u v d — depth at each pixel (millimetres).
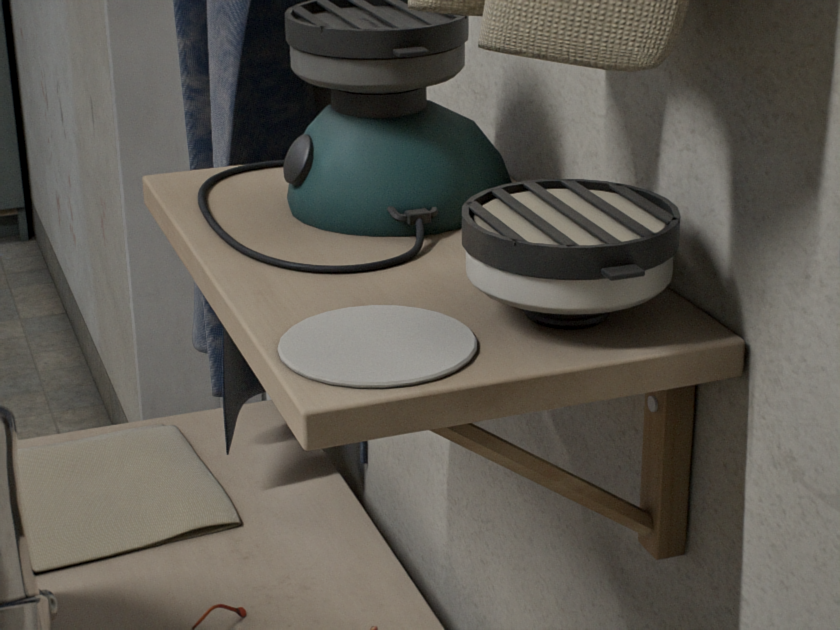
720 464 718
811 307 628
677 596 779
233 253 784
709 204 694
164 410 2537
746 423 690
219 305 742
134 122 2350
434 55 786
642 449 752
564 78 820
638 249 650
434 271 757
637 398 790
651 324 693
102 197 2615
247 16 1059
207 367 2536
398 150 799
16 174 3787
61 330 3340
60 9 2792
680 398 725
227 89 1093
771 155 641
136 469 1279
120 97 2330
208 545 1182
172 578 1139
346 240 800
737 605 722
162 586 1129
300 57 797
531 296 657
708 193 694
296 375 646
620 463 820
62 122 3010
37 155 3569
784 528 672
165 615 1094
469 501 1058
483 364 654
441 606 1150
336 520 1214
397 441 1198
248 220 831
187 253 803
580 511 880
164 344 2496
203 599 1113
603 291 653
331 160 807
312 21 790
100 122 2510
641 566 814
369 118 808
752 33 641
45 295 3531
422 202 801
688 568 763
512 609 1008
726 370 677
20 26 3518
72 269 3209
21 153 3954
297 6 826
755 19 638
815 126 608
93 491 1250
